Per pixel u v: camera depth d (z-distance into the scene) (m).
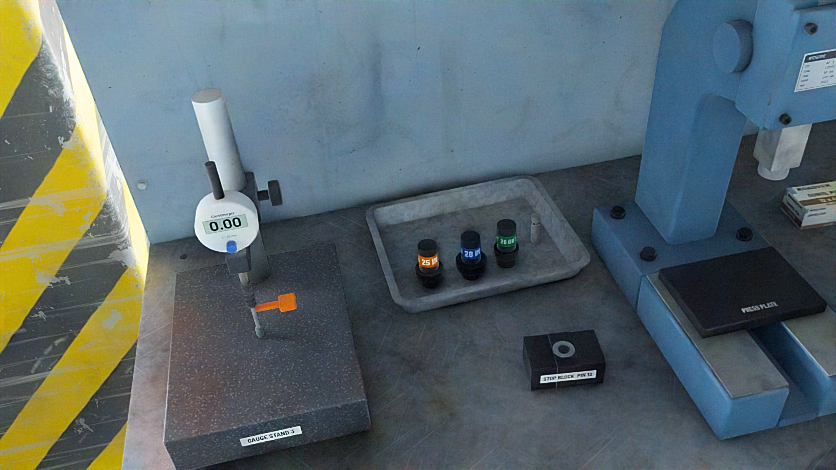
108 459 1.402
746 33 0.627
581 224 1.010
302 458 0.742
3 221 1.049
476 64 0.981
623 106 1.074
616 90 1.055
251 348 0.788
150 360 0.864
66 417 1.311
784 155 0.665
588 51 1.006
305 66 0.931
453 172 1.081
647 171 0.885
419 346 0.852
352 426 0.744
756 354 0.728
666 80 0.798
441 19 0.932
